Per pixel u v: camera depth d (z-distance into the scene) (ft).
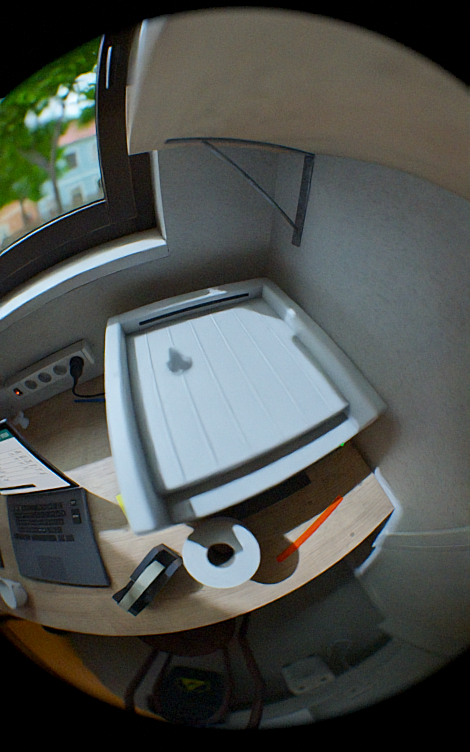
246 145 0.692
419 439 0.828
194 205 1.018
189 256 1.292
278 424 0.859
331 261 1.041
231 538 0.741
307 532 0.979
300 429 0.846
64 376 1.270
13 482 0.678
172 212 0.993
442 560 0.682
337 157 0.610
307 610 1.718
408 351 0.799
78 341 1.269
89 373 1.548
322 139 0.382
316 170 0.766
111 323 1.066
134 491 0.562
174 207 0.973
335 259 1.008
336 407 0.915
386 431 1.063
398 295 0.750
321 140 0.398
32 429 1.200
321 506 1.088
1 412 1.103
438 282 0.537
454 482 0.594
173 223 1.054
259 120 0.292
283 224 1.245
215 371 1.015
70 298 1.025
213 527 0.770
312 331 1.076
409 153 0.206
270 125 0.330
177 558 0.810
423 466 0.810
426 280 0.587
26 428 1.189
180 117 0.241
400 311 0.772
